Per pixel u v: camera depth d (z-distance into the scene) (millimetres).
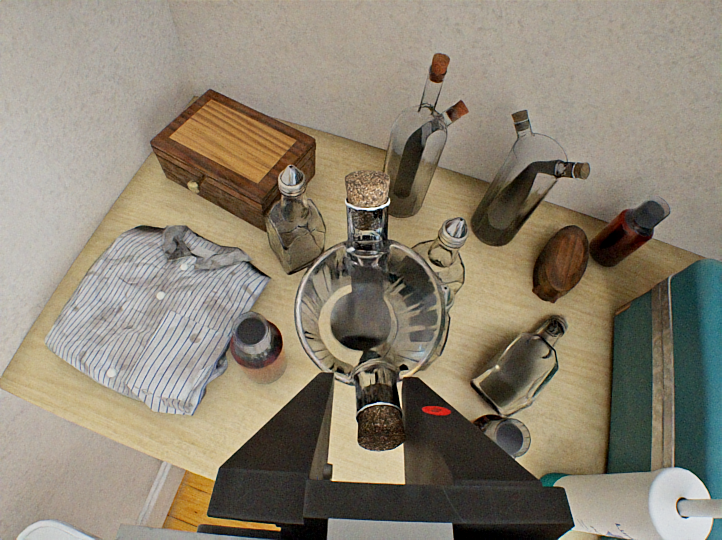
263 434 102
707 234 607
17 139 393
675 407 398
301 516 76
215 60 613
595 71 458
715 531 305
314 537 81
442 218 623
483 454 97
